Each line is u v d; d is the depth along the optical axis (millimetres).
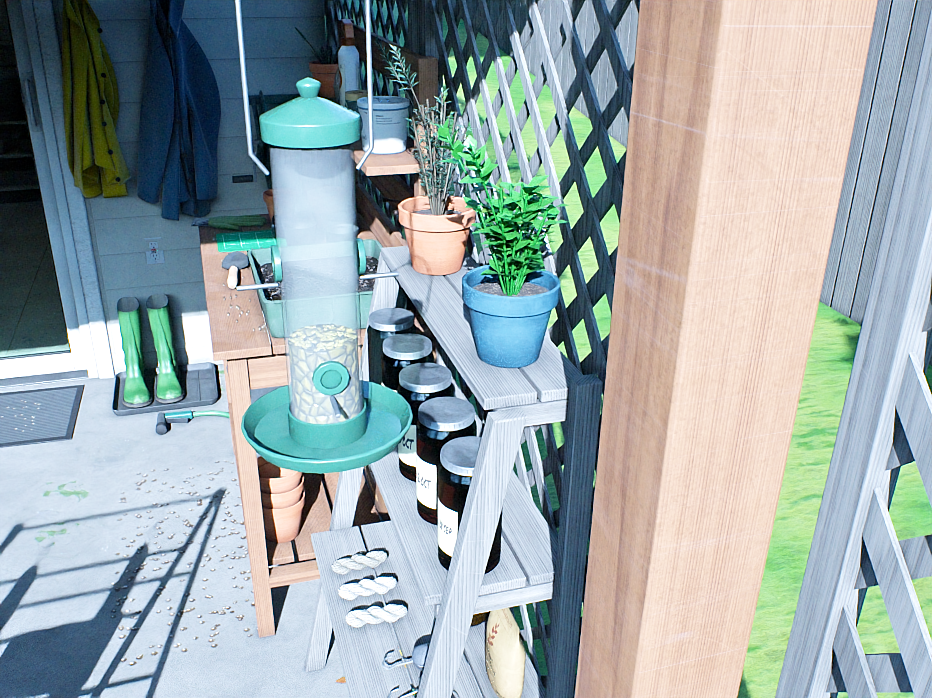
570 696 1532
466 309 1556
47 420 3423
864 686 855
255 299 2271
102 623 2430
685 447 815
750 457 846
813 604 900
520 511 1589
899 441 786
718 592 914
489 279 1396
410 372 1616
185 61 3267
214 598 2533
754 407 820
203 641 2377
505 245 1268
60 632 2394
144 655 2325
